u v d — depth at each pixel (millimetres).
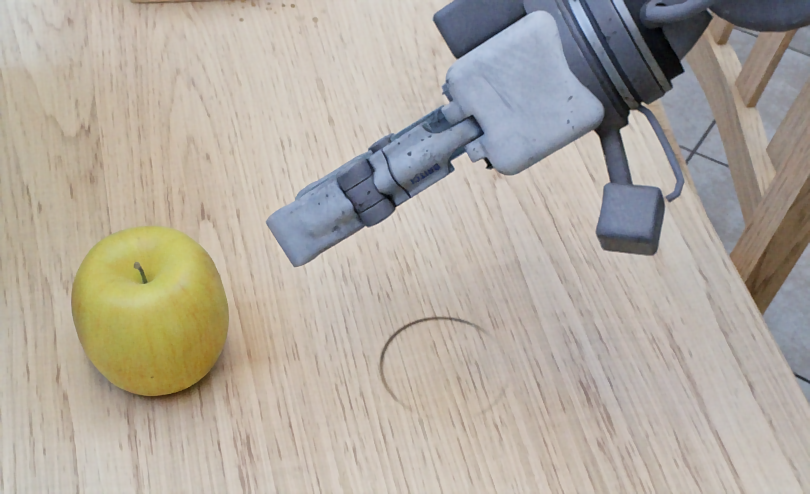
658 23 437
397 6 770
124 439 564
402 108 709
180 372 554
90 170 676
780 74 1891
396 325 607
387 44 746
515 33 452
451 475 552
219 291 556
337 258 635
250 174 674
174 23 759
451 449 561
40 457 557
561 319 610
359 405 576
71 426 568
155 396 579
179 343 539
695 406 576
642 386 584
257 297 618
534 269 631
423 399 579
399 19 762
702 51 1041
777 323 1578
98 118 703
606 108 460
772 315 1586
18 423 569
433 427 568
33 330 604
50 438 564
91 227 649
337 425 569
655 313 612
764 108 1842
